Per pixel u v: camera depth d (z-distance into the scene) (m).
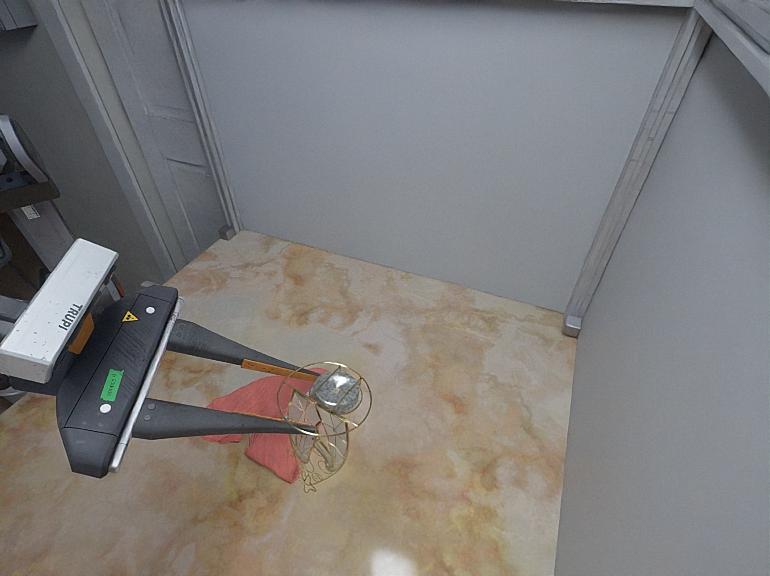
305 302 0.874
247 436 0.648
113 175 1.239
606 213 0.676
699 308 0.318
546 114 0.631
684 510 0.260
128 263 1.540
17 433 0.653
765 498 0.195
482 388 0.712
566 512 0.530
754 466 0.208
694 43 0.498
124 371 0.282
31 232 0.560
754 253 0.263
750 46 0.282
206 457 0.623
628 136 0.606
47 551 0.531
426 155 0.750
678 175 0.459
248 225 1.067
